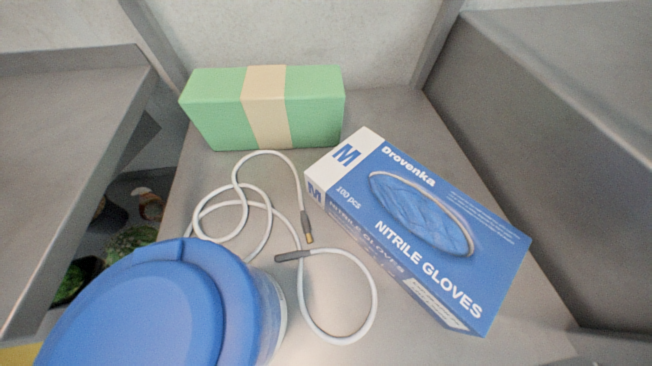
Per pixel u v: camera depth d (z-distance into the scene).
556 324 0.228
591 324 0.228
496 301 0.185
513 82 0.278
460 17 0.349
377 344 0.219
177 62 0.346
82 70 0.351
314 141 0.349
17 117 0.288
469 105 0.353
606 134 0.199
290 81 0.290
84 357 0.090
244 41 0.355
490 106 0.315
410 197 0.239
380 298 0.242
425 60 0.401
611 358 0.189
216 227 0.288
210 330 0.098
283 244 0.276
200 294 0.105
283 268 0.260
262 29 0.343
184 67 0.367
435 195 0.242
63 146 0.259
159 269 0.110
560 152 0.236
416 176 0.257
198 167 0.344
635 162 0.184
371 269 0.259
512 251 0.208
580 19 0.331
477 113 0.339
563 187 0.237
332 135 0.338
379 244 0.218
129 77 0.340
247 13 0.322
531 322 0.229
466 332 0.189
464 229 0.221
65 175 0.235
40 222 0.205
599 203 0.210
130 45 0.331
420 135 0.383
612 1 0.387
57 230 0.201
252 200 0.311
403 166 0.265
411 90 0.456
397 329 0.226
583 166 0.218
